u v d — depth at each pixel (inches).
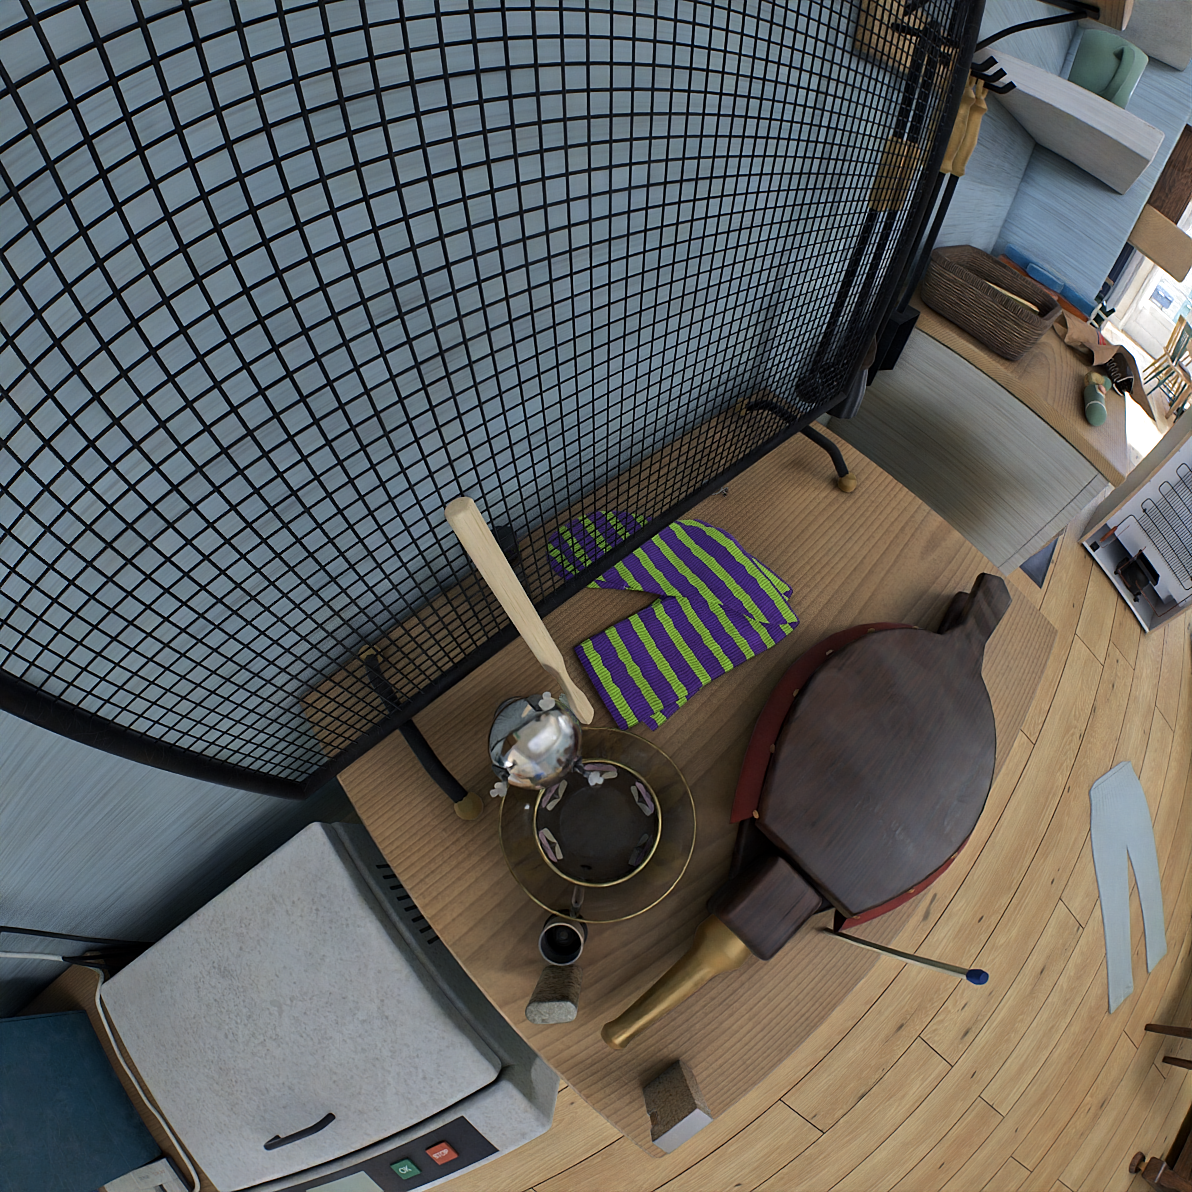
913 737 10.05
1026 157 18.72
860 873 8.65
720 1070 7.96
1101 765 38.20
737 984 9.04
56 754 6.57
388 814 11.02
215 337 5.24
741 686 12.67
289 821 17.32
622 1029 7.77
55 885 7.77
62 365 3.47
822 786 9.63
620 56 5.20
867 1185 19.20
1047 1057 22.24
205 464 3.95
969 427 21.55
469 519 6.56
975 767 9.58
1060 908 31.15
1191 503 32.80
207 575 7.95
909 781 9.55
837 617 13.64
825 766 9.84
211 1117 6.92
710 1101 7.54
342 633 12.39
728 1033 8.44
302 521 9.00
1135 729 39.68
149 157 2.50
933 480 25.72
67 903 8.51
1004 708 12.02
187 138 2.70
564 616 13.72
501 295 8.43
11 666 4.83
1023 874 33.90
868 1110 24.35
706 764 11.69
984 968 29.85
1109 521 51.40
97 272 3.09
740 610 13.23
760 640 13.12
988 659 12.85
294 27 2.29
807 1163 22.10
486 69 2.69
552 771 8.60
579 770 8.77
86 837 8.40
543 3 3.68
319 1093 8.49
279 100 3.14
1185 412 34.65
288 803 16.29
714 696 12.55
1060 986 26.50
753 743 10.91
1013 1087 21.54
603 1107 7.56
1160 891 27.96
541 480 14.01
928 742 9.97
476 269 4.58
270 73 2.70
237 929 10.92
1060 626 47.58
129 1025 8.00
